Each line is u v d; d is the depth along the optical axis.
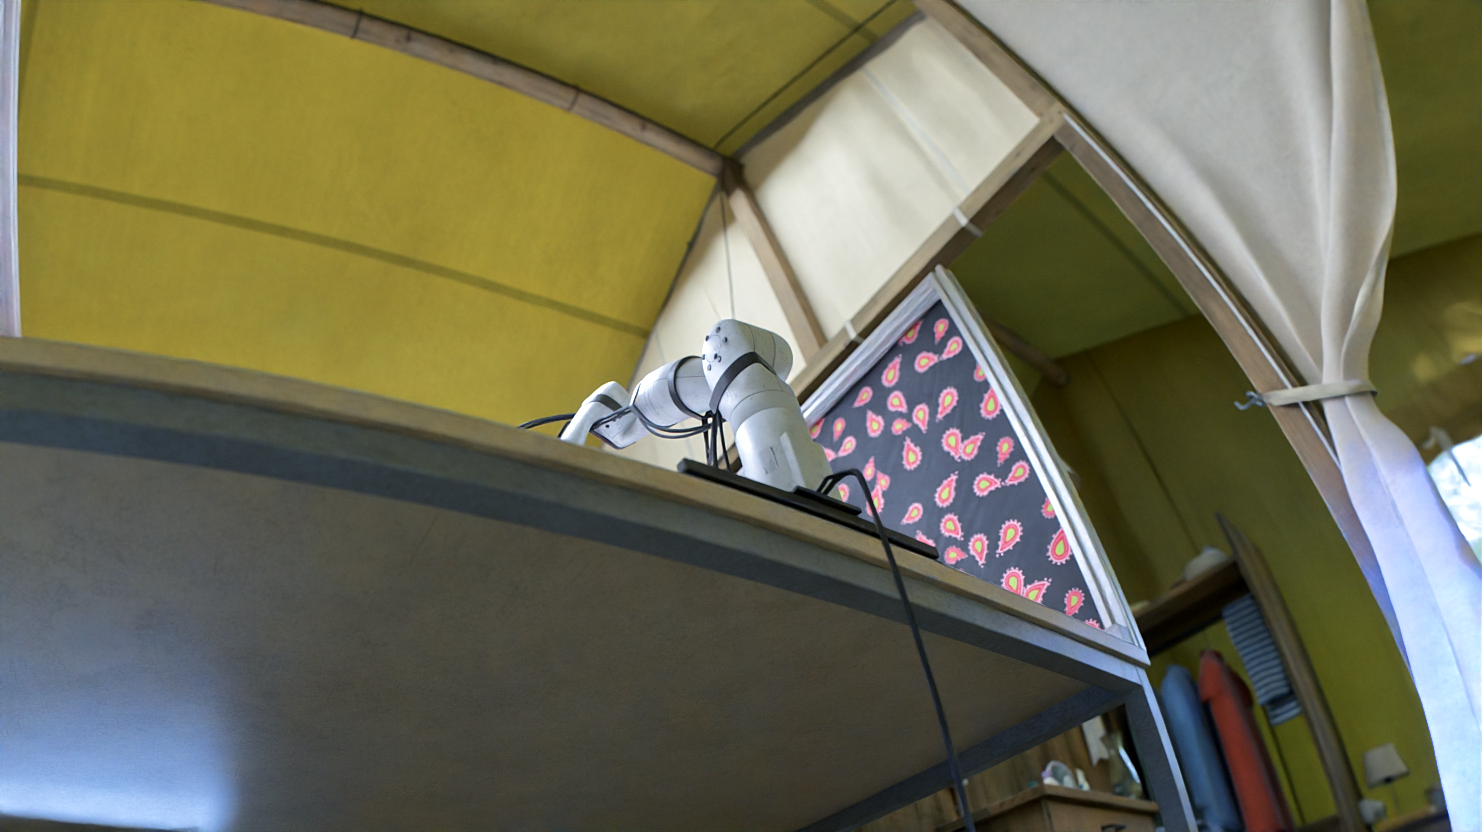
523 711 1.150
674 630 0.957
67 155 2.315
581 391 3.369
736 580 0.860
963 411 1.428
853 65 2.045
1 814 1.457
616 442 1.379
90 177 2.387
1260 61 0.880
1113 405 3.207
